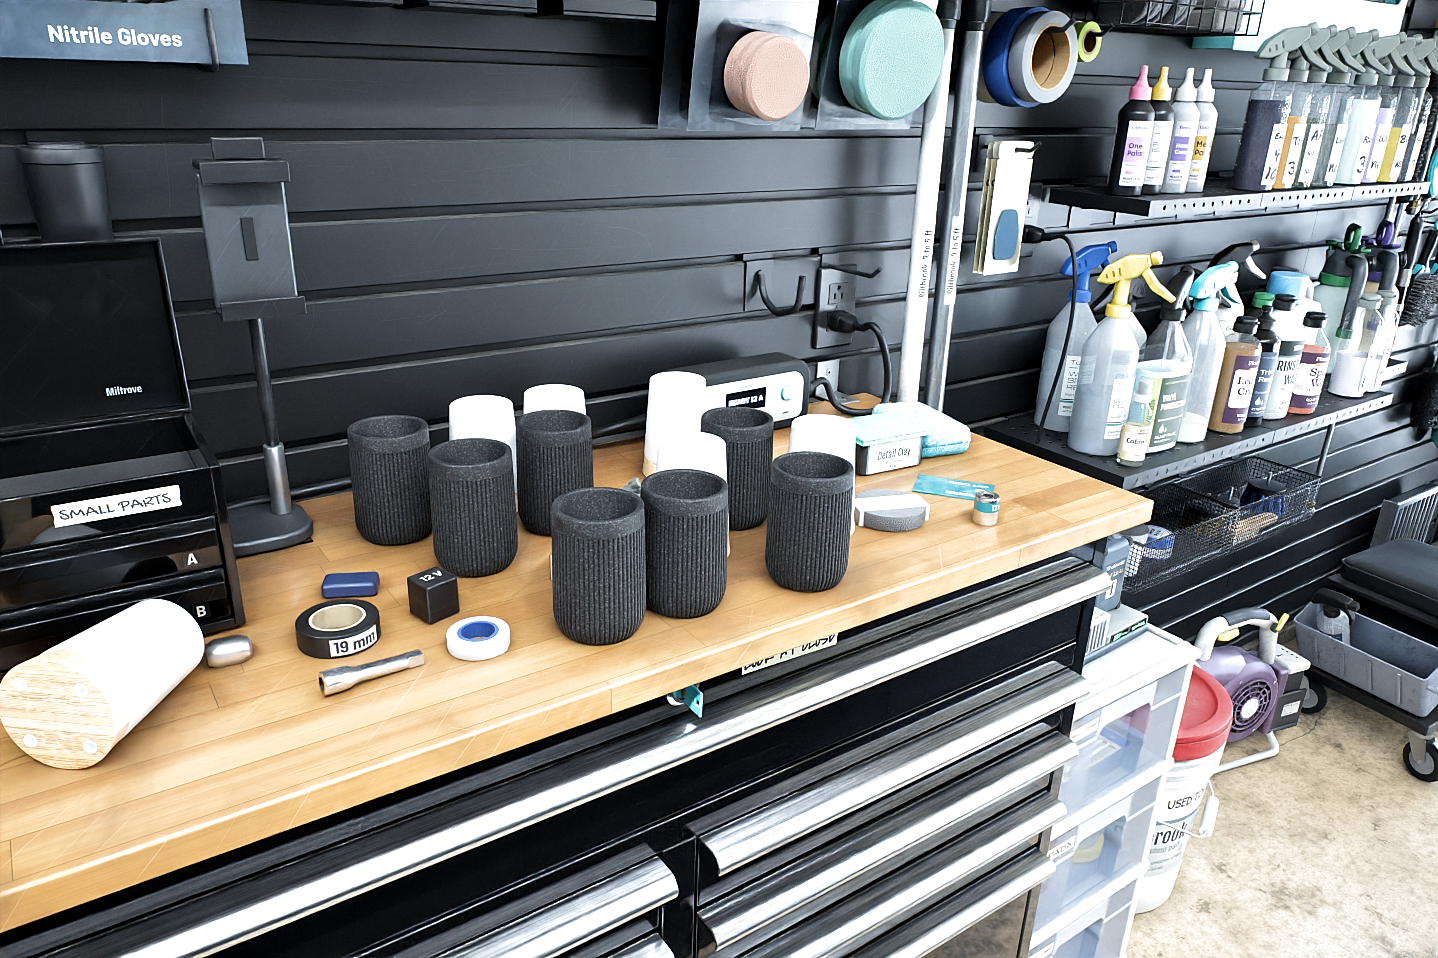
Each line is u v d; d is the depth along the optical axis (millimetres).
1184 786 1669
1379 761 2229
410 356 1096
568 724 732
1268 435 1696
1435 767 2132
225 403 990
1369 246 2097
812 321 1392
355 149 984
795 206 1312
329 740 674
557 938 811
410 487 929
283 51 934
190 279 938
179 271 931
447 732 686
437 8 927
